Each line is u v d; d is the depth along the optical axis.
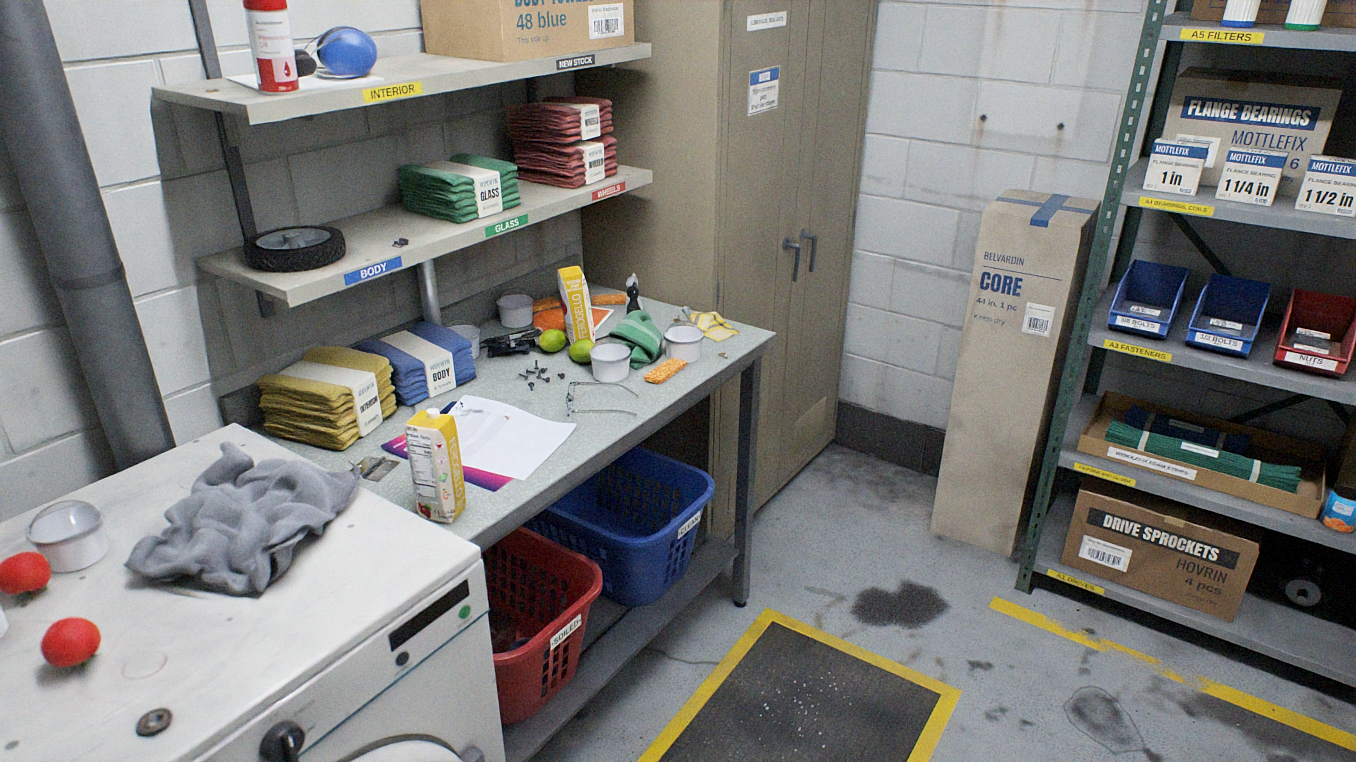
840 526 3.037
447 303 2.233
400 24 1.906
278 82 1.436
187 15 1.550
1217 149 2.170
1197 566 2.442
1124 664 2.470
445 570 1.305
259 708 1.088
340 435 1.744
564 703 2.060
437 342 2.002
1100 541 2.574
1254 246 2.443
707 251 2.347
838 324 3.193
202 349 1.735
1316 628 2.430
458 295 2.257
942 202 2.903
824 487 3.250
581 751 2.200
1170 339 2.301
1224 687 2.394
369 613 1.221
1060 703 2.344
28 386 1.500
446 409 1.888
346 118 1.860
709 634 2.568
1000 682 2.409
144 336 1.637
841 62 2.657
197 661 1.140
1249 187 2.058
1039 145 2.666
